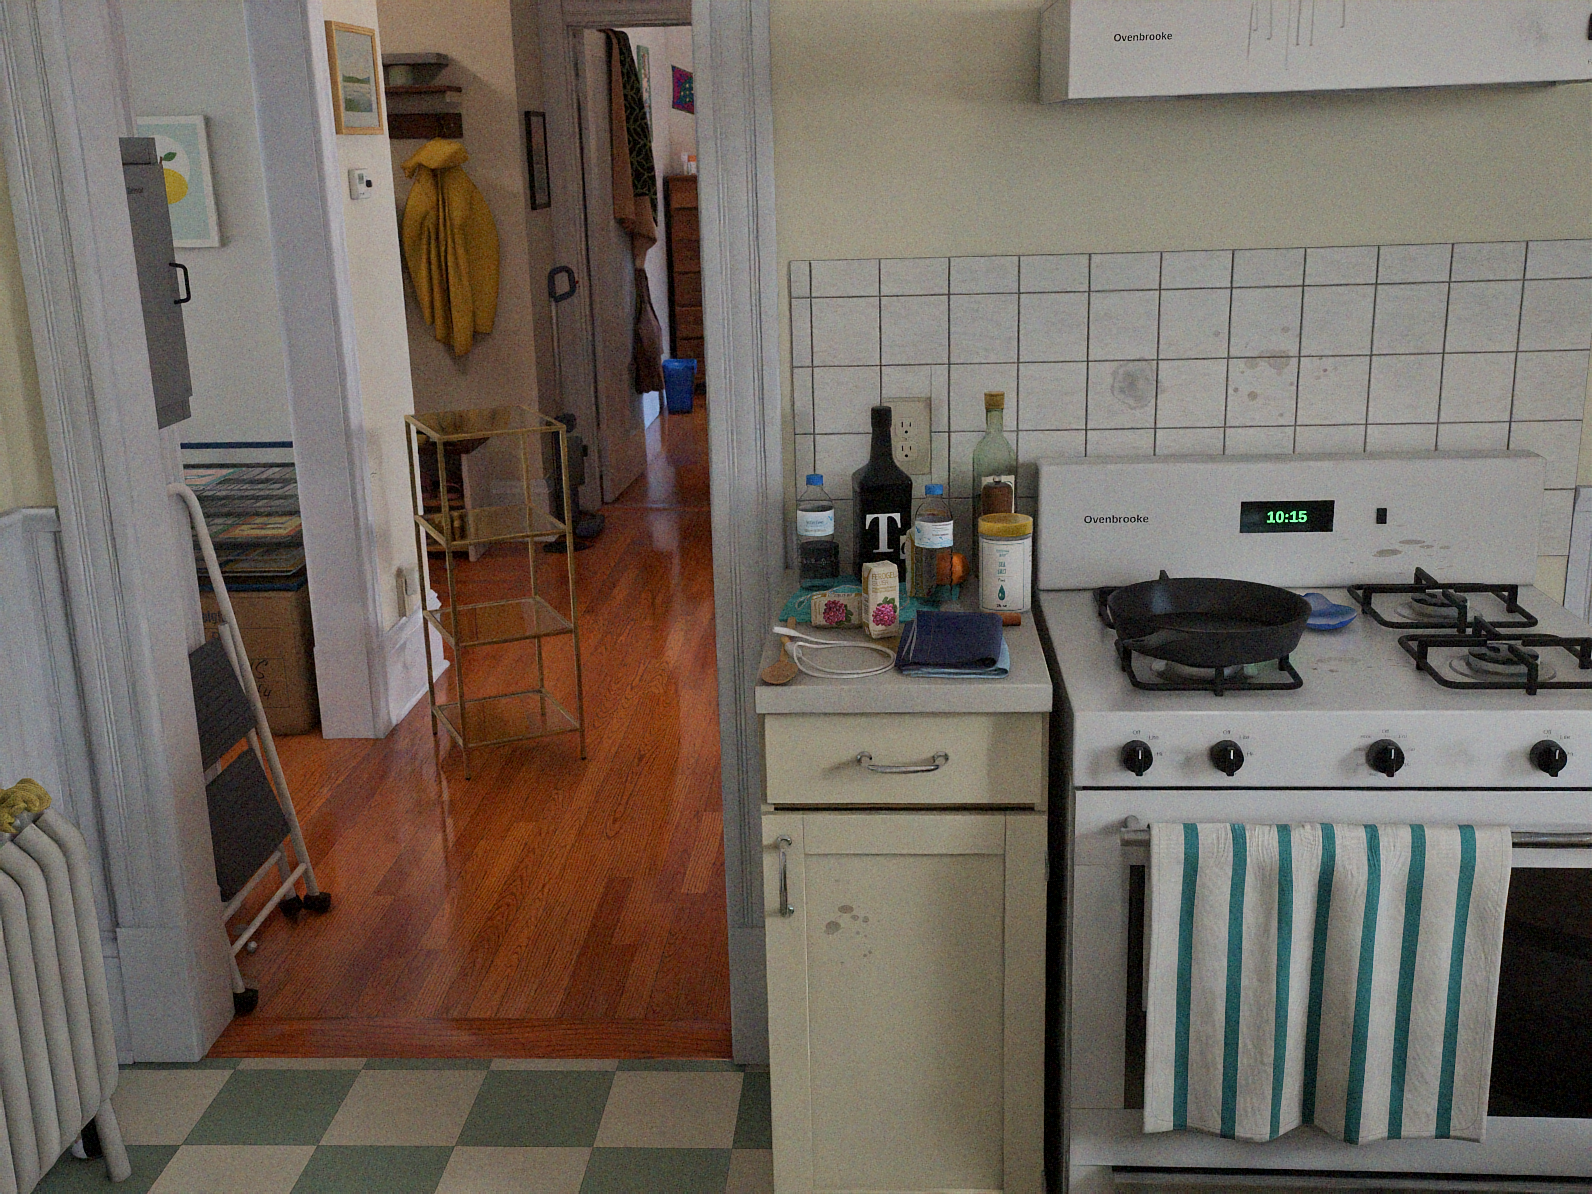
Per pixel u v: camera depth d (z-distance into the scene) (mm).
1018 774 2163
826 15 2504
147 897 2952
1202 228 2553
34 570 2815
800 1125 2322
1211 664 2095
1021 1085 2284
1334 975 2059
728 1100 2853
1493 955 2035
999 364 2622
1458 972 2054
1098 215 2558
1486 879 2010
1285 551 2574
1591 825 2059
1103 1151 2223
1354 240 2545
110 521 2768
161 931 2959
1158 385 2615
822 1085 2312
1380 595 2540
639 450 8159
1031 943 2226
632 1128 2781
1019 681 2120
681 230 10430
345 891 3699
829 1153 2340
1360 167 2516
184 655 2964
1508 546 2551
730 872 2867
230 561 4766
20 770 2790
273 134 4216
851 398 2650
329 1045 3059
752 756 2812
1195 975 2073
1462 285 2548
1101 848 2108
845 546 2716
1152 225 2557
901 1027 2280
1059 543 2592
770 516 2694
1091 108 2517
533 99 6756
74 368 2703
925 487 2422
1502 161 2502
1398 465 2528
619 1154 2712
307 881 3583
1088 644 2339
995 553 2388
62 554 2805
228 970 3159
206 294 4871
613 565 6476
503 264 6635
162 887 2946
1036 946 2227
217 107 4726
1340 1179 2200
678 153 10775
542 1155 2716
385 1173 2683
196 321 4894
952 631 2258
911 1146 2329
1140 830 2042
